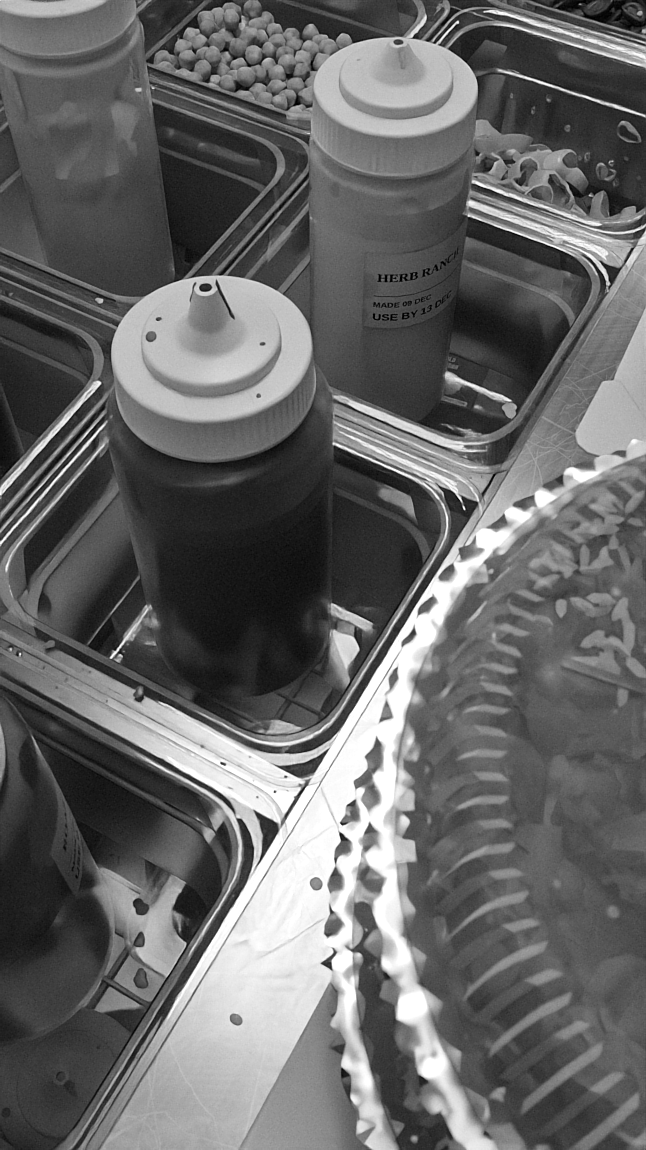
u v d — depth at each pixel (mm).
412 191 492
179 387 385
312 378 406
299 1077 301
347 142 480
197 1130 307
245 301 403
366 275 530
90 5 522
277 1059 317
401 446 505
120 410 407
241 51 712
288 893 342
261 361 387
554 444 437
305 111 665
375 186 493
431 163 483
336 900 283
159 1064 316
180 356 388
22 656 448
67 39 528
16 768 343
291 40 725
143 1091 313
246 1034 321
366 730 372
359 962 274
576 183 697
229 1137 306
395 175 484
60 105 553
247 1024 322
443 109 478
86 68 542
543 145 713
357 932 278
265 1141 293
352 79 481
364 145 476
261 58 712
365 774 302
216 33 715
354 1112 296
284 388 388
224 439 388
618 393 376
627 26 726
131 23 548
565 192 691
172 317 398
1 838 332
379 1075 261
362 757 366
